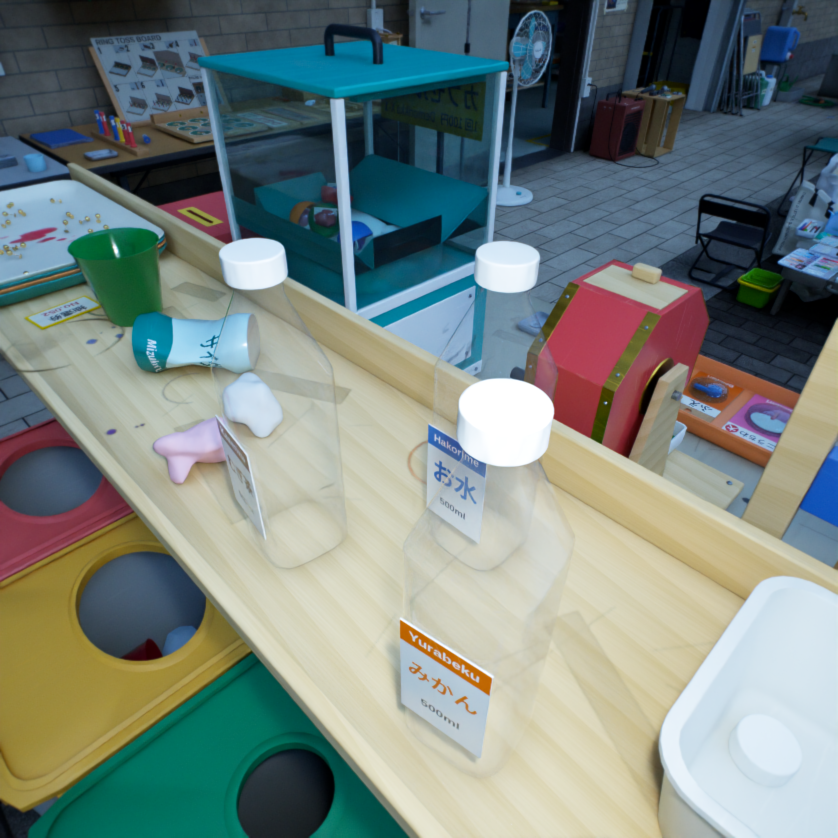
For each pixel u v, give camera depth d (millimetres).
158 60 2374
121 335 644
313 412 542
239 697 704
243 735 670
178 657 740
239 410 498
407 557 415
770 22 6240
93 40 2231
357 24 3004
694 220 3601
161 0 2373
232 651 749
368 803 618
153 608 1020
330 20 2897
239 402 500
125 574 951
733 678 308
